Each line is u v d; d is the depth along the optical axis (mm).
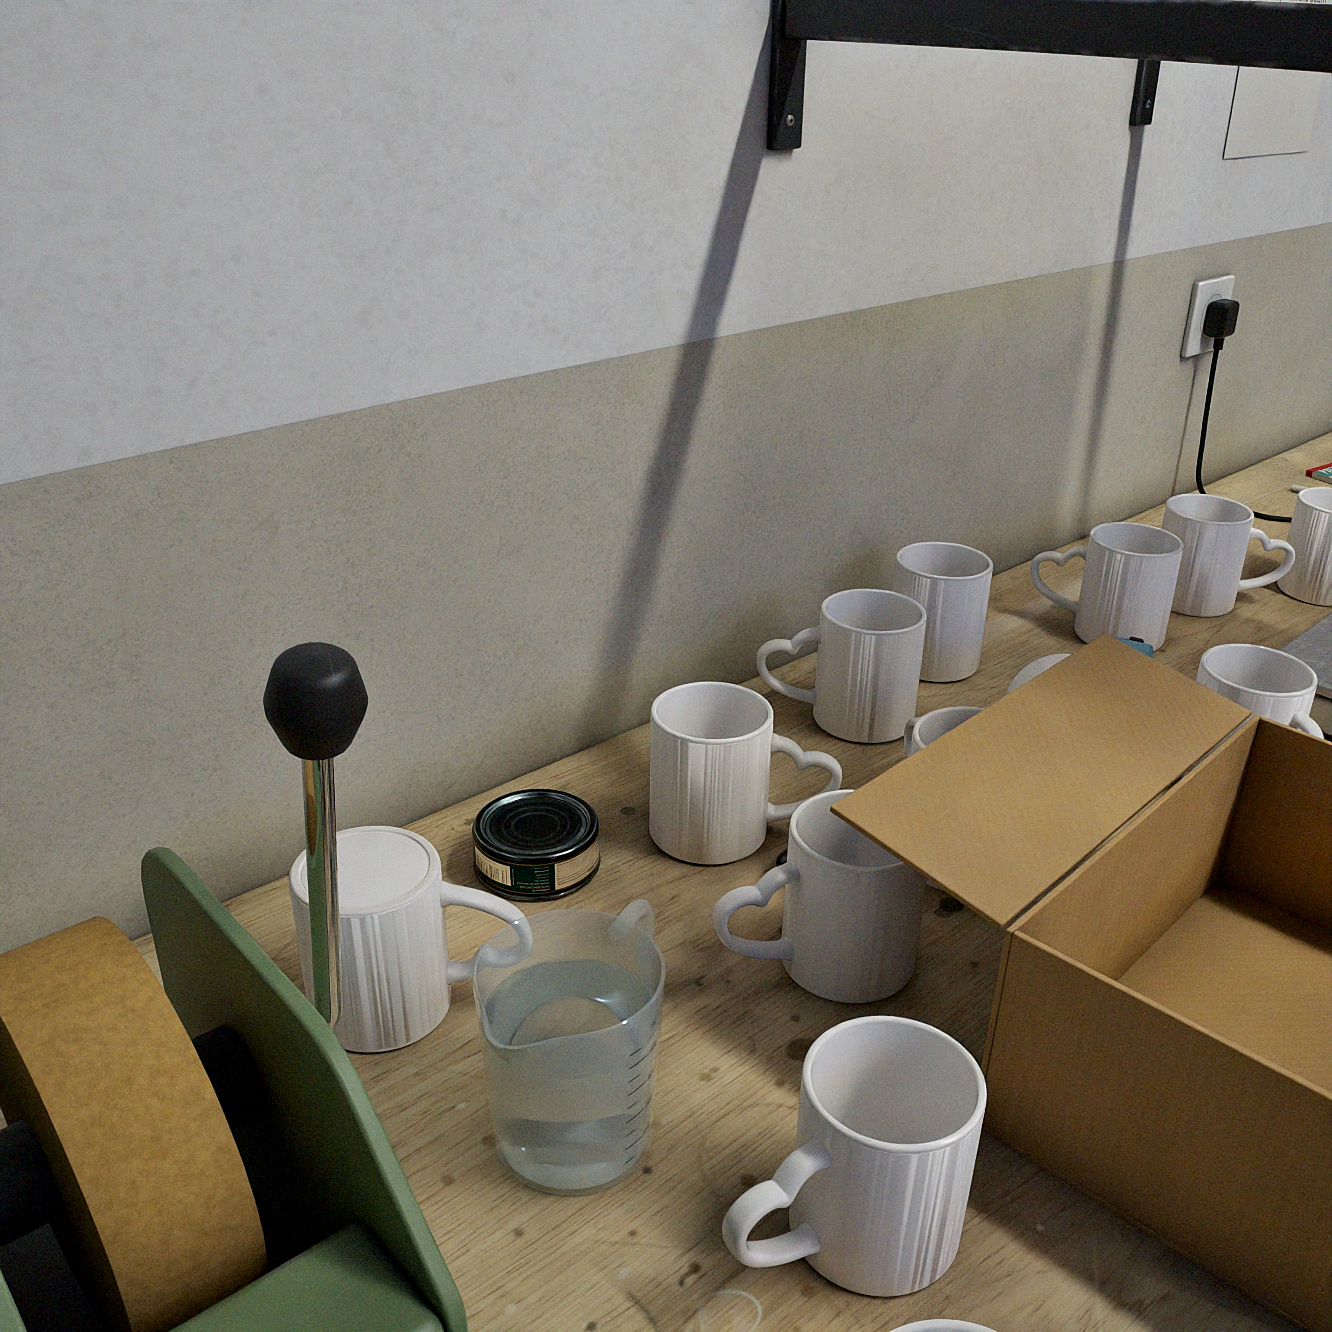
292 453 759
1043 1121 639
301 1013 460
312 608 805
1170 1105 580
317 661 450
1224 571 1221
